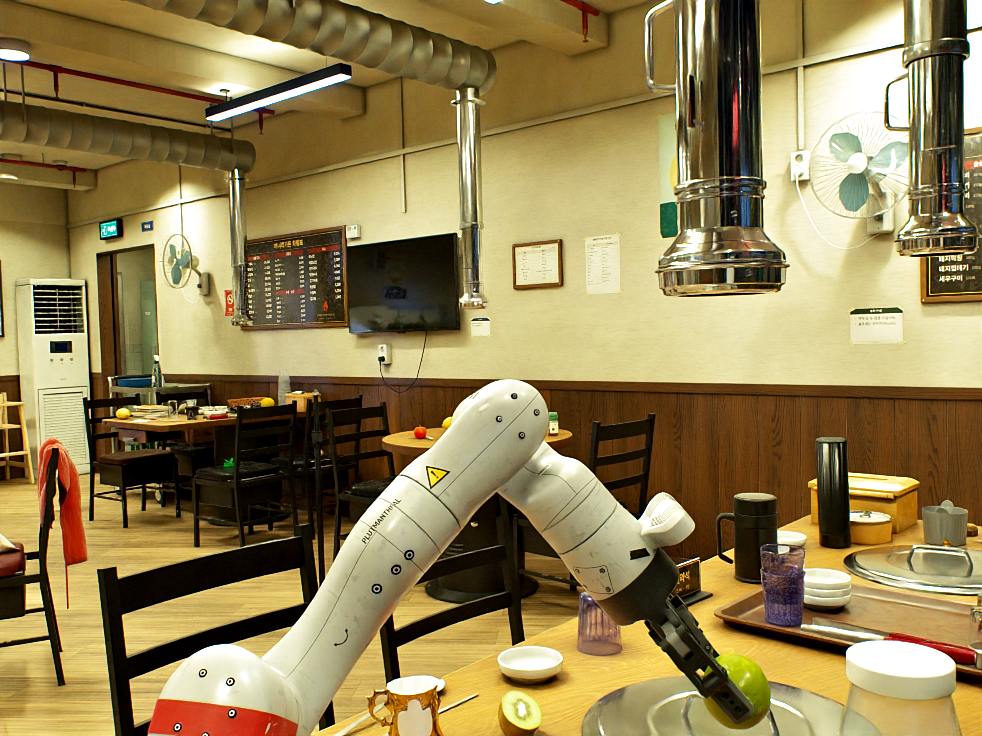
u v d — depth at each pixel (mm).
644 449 3822
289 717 651
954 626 1402
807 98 3860
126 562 4948
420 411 5522
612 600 761
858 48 3695
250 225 6606
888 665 571
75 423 8273
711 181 986
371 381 5799
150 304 10479
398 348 5623
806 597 1493
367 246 5656
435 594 4123
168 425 5211
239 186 5959
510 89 4933
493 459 730
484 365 5155
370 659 3359
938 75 1655
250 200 6591
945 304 3539
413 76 3903
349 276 5784
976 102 3434
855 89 3726
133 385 7077
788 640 1369
